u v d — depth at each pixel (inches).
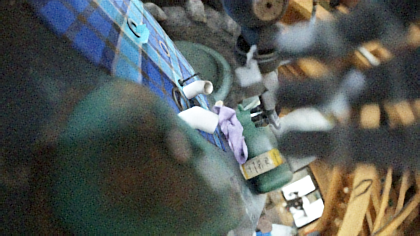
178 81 12.05
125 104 2.46
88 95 2.76
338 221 128.55
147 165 2.20
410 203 31.03
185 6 17.74
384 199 42.45
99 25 4.78
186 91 12.34
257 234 75.34
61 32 2.80
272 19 5.05
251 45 6.44
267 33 5.60
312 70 115.96
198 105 14.85
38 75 2.01
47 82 2.25
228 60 30.18
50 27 2.38
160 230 2.04
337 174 81.77
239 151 24.24
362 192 48.32
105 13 5.40
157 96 3.63
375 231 38.19
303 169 184.13
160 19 17.57
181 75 14.06
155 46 10.60
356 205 48.53
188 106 11.36
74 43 3.31
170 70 11.57
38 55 2.03
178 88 11.54
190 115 7.99
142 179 1.97
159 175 2.33
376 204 66.89
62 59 2.81
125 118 2.27
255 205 19.24
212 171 4.56
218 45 25.72
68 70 2.97
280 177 22.95
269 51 6.50
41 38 2.11
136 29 7.99
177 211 2.31
